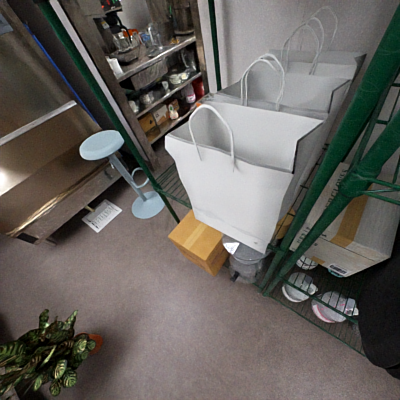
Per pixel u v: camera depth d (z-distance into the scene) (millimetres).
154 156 2142
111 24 1626
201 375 1104
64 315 1415
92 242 1772
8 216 1257
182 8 2012
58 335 933
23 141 1233
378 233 528
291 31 611
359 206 584
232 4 644
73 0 1109
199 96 2768
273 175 284
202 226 967
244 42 710
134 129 1792
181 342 1212
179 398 1059
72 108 1383
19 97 1172
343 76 452
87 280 1555
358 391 979
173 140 360
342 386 998
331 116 443
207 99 697
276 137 402
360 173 231
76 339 1043
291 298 1017
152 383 1114
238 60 771
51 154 1319
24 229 1361
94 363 1212
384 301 430
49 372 940
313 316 1195
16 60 1099
